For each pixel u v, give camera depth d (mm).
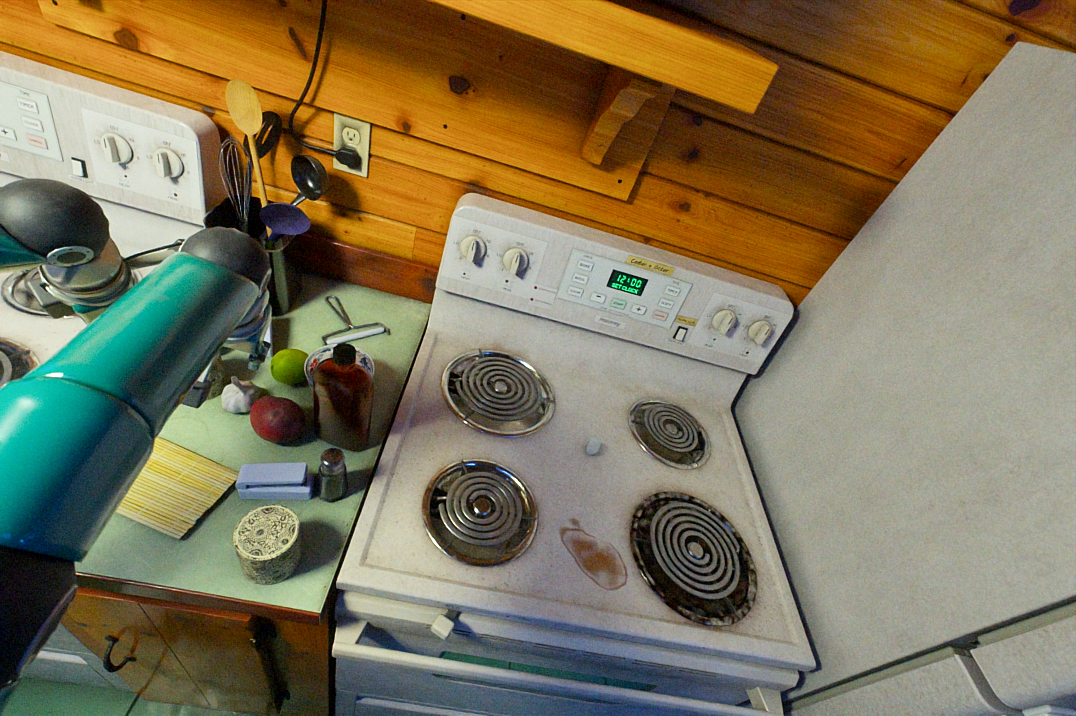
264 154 940
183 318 328
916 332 762
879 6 743
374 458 814
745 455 1061
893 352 794
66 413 247
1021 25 752
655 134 871
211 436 760
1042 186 639
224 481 702
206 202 918
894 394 773
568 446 945
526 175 958
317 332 987
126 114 831
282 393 856
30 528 227
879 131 859
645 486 925
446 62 816
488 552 758
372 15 778
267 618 730
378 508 740
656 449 1043
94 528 255
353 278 1123
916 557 675
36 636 225
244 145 895
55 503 236
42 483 233
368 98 862
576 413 1017
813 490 887
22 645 220
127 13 800
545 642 717
